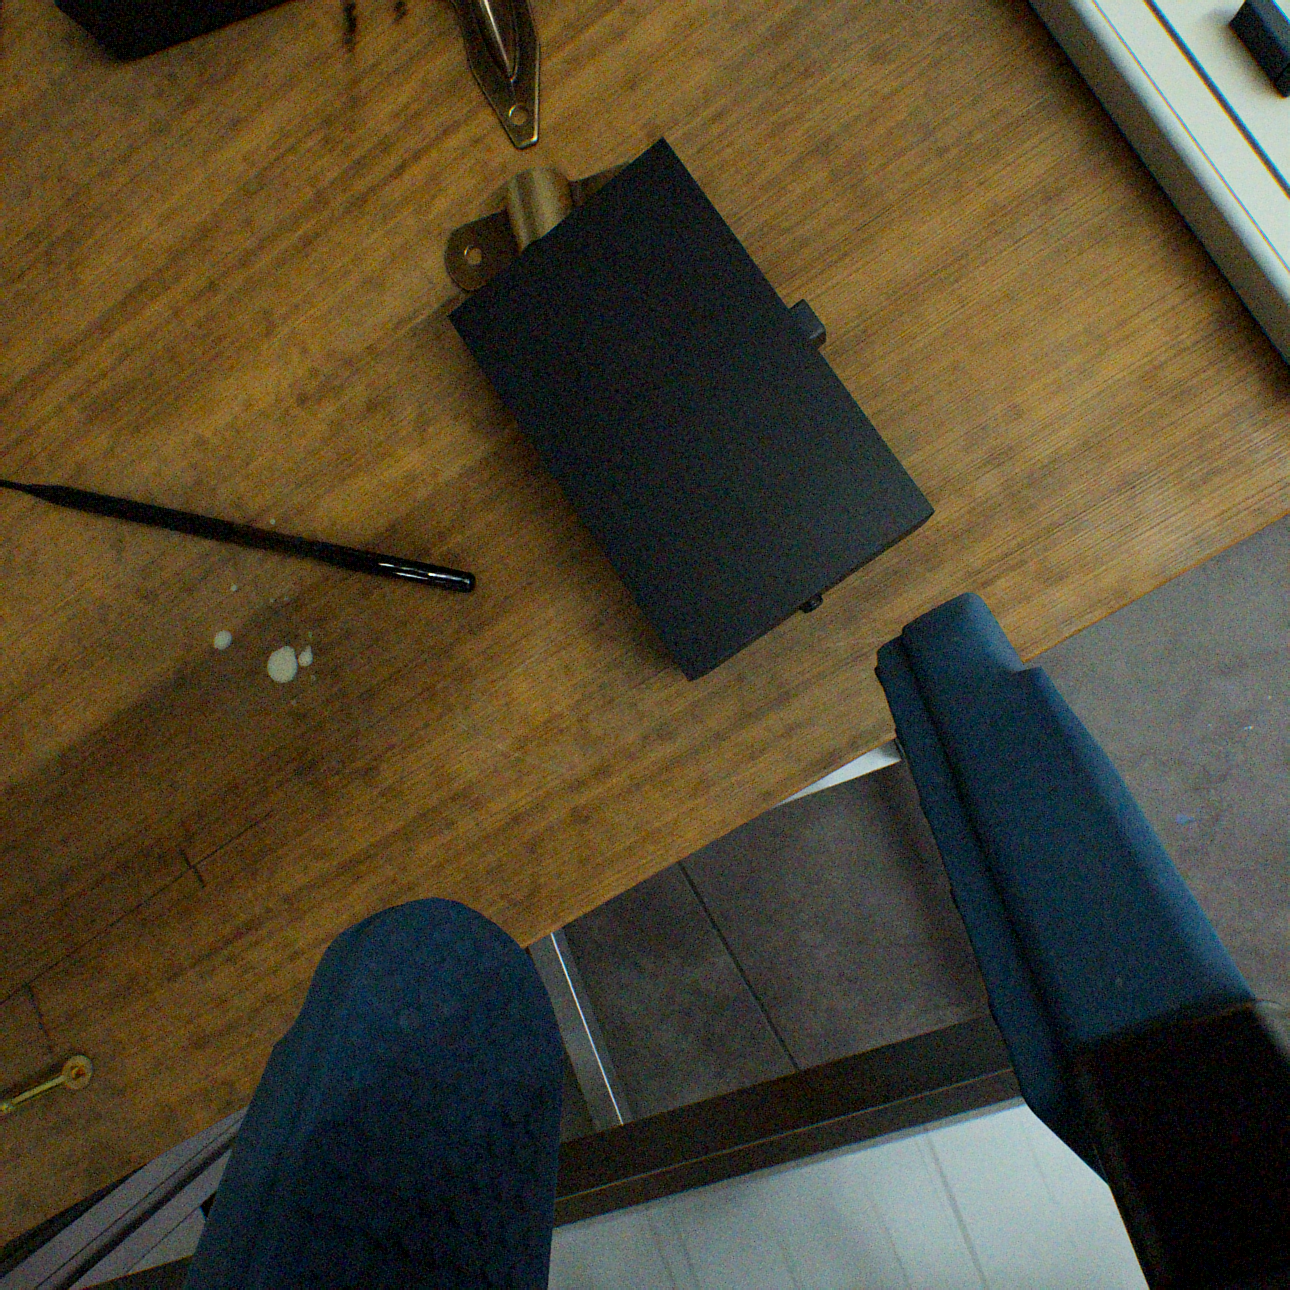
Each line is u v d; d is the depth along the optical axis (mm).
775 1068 1111
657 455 202
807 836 1105
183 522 251
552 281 208
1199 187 191
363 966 100
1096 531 207
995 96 212
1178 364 203
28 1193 269
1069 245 208
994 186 212
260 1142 87
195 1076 257
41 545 270
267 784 253
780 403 196
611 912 1158
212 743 257
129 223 264
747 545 198
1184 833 1014
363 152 248
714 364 200
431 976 108
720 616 199
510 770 237
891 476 191
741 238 225
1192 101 188
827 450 194
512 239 235
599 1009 1160
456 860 240
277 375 253
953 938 1067
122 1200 434
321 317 250
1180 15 189
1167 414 204
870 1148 218
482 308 212
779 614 196
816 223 221
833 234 220
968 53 214
